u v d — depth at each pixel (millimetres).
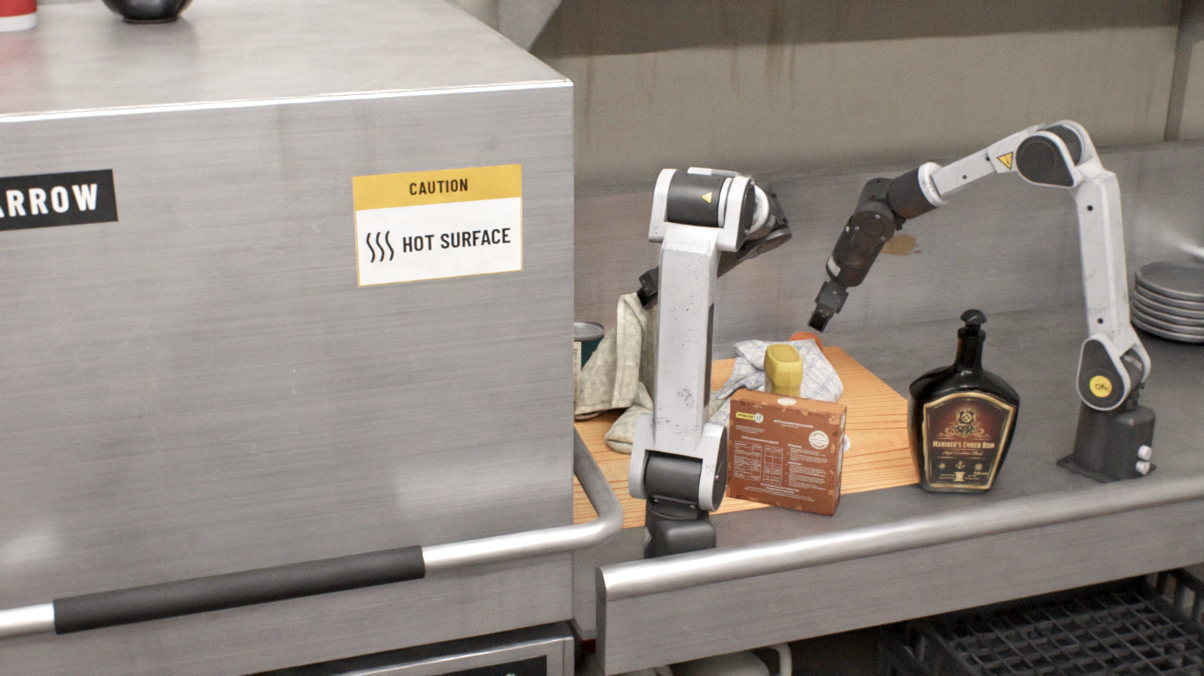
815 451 1675
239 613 1359
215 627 1356
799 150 2183
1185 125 2393
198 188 1209
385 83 1269
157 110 1177
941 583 1562
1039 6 2226
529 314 1345
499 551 1340
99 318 1221
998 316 2323
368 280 1283
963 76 2227
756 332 2210
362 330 1299
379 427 1337
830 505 1692
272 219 1238
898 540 1521
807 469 1687
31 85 1256
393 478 1360
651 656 1474
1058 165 1704
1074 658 2462
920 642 2241
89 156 1172
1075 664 2274
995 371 2110
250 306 1258
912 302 2281
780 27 2103
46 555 1279
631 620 1450
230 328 1260
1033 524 1573
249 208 1228
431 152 1261
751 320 2200
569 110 1287
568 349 1370
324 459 1331
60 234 1186
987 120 2268
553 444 1401
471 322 1329
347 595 1388
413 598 1412
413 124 1247
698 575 1455
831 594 1519
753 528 1671
